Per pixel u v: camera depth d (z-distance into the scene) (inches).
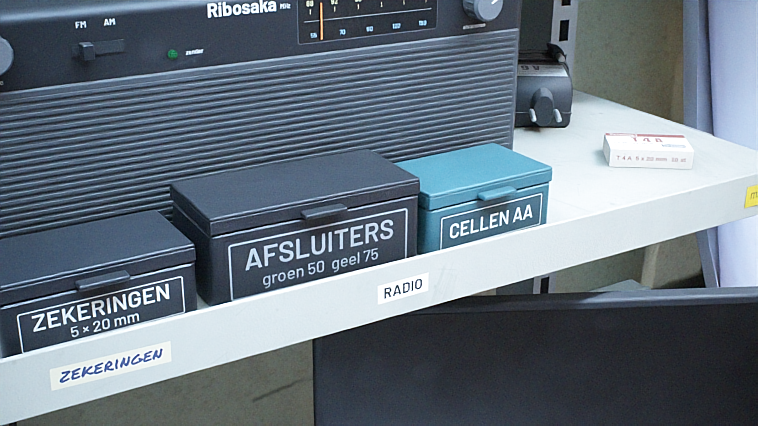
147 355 18.63
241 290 19.75
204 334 19.15
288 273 20.18
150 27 19.89
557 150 29.39
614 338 25.86
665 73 47.09
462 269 22.09
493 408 26.33
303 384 41.85
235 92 21.23
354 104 22.84
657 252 51.06
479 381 25.98
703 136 30.77
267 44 21.34
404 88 23.43
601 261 49.06
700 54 42.09
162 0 19.94
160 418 38.71
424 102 23.88
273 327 19.94
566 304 25.38
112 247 18.78
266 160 22.16
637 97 46.64
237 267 19.53
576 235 23.63
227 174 21.18
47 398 17.87
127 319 18.71
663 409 26.83
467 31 23.96
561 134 30.85
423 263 21.44
